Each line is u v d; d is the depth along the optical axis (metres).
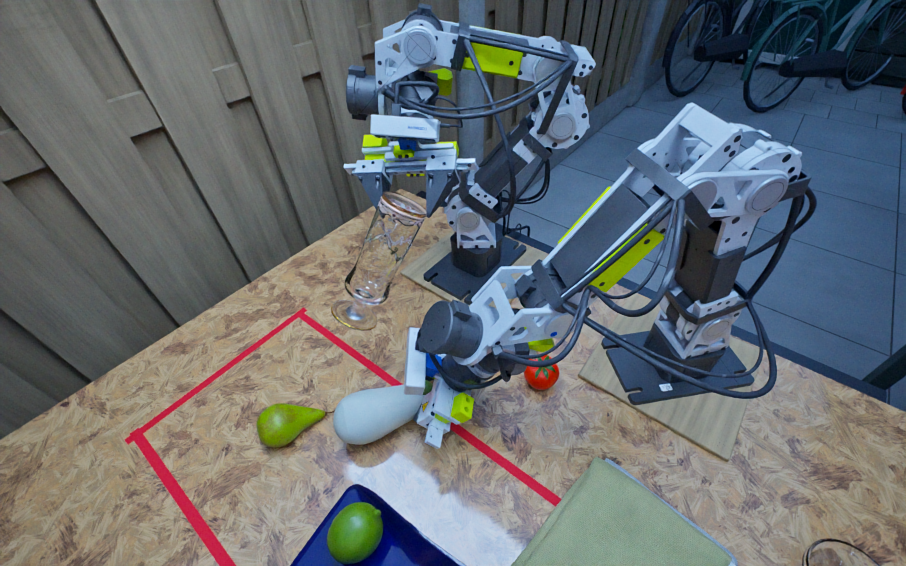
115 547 0.525
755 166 0.377
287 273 0.886
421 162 0.596
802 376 0.679
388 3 1.171
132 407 0.666
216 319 0.797
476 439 0.615
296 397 0.672
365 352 0.733
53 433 0.637
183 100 0.874
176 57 0.833
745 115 3.199
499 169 0.680
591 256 0.431
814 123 3.073
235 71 0.945
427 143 0.605
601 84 2.708
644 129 3.065
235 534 0.533
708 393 0.651
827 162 2.665
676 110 3.295
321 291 0.845
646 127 3.088
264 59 0.968
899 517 0.529
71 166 0.775
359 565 0.499
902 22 3.272
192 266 1.039
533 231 2.218
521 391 0.671
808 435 0.608
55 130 0.737
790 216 0.433
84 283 0.870
